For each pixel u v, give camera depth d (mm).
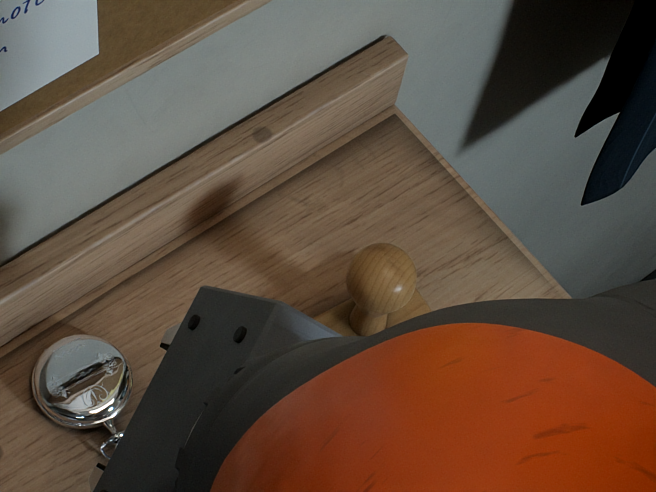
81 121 721
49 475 773
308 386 450
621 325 435
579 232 1457
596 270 1619
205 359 607
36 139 707
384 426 396
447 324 432
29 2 595
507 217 1271
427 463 380
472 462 377
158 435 608
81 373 783
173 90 755
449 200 868
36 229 771
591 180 985
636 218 1561
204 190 815
